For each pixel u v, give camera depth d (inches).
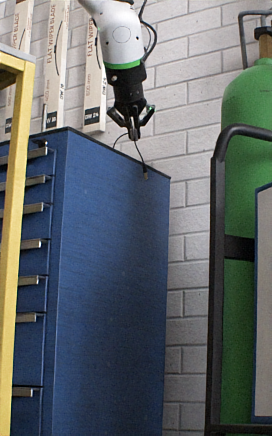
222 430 46.72
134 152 87.03
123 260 72.26
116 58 70.78
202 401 75.07
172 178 83.21
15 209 52.10
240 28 64.92
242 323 55.06
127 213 73.64
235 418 53.67
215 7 84.95
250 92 58.95
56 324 63.38
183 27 86.99
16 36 101.51
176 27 87.59
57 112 94.01
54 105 94.55
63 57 95.94
